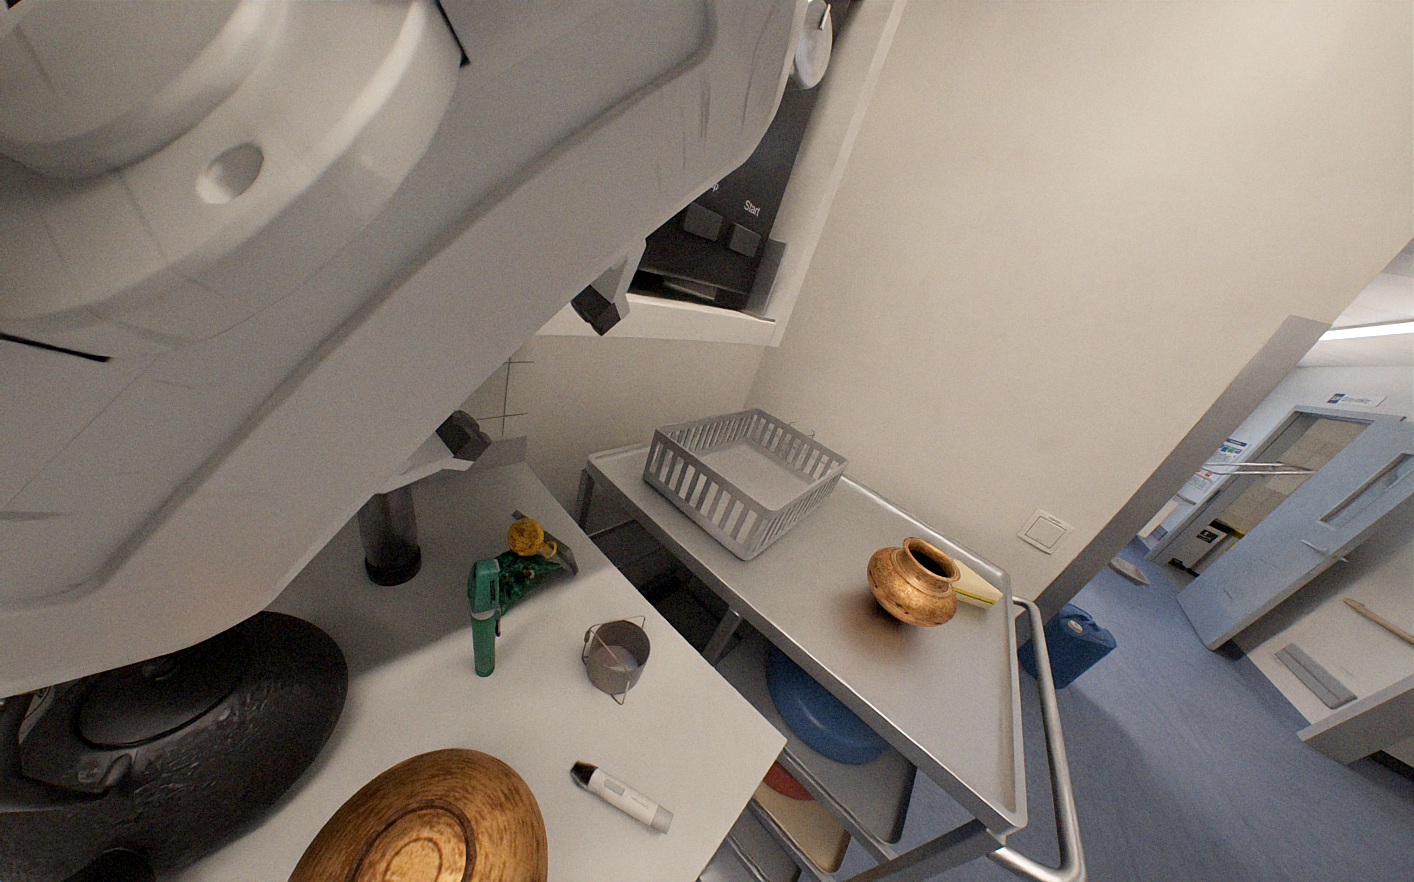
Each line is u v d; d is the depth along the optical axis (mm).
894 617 541
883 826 455
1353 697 1563
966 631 551
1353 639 1696
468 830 173
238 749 186
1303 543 2084
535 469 736
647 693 376
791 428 875
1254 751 1503
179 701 179
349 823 167
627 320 186
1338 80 406
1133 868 955
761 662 667
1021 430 747
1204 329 537
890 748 563
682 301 238
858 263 935
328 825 170
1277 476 3313
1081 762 1266
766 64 70
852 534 732
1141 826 1078
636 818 261
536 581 412
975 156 722
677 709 368
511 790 210
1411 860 1148
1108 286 615
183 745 170
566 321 161
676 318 210
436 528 483
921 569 500
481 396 570
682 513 646
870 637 494
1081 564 692
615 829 262
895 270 878
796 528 699
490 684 334
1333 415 2465
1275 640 2055
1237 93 468
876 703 388
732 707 386
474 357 77
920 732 376
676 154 76
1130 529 633
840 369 1013
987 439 794
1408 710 1407
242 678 204
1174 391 573
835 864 517
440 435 116
